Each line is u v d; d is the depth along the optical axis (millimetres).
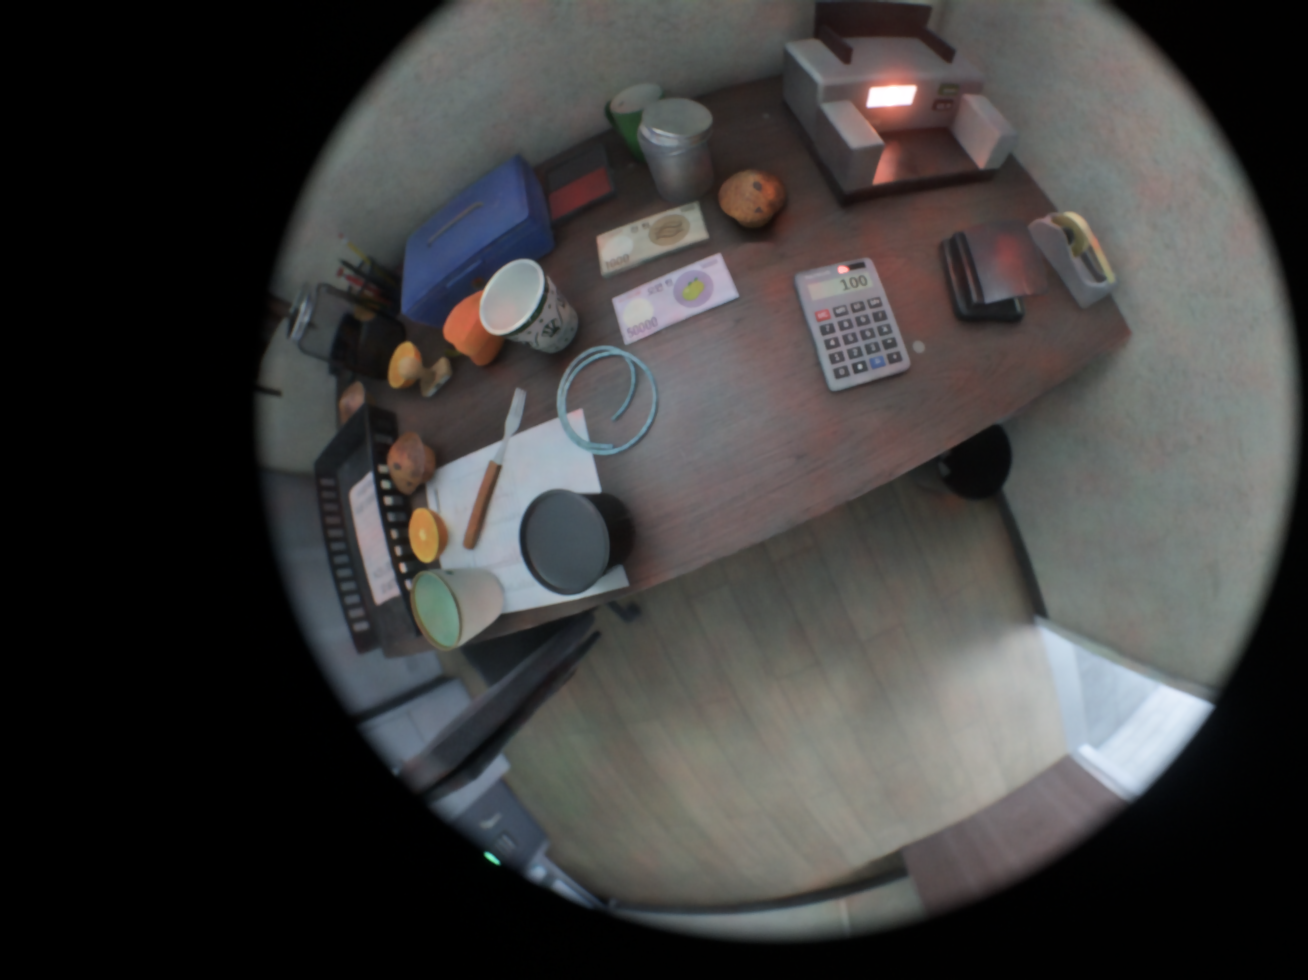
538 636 563
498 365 391
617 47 342
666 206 432
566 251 421
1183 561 391
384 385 388
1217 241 216
